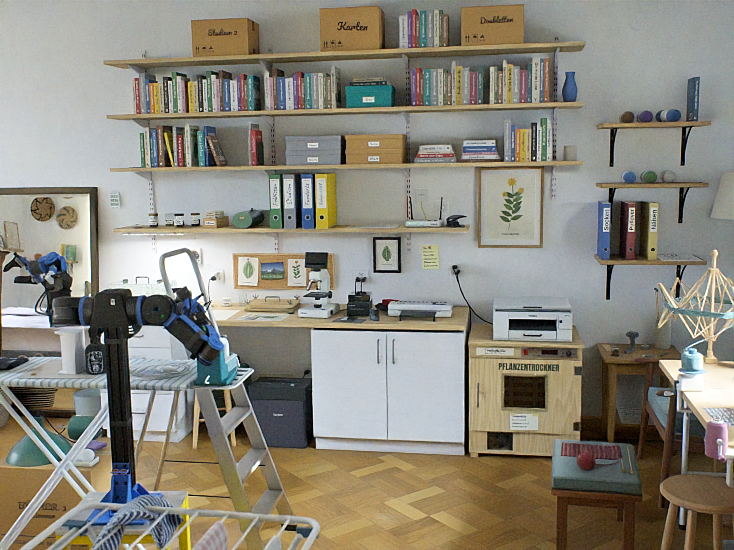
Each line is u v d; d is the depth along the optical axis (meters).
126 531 2.660
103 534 1.622
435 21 4.541
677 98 4.611
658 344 4.678
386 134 4.655
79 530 1.654
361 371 4.562
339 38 4.623
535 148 4.540
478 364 4.443
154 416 4.820
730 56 4.533
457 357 4.457
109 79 5.169
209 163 4.898
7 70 5.279
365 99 4.661
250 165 4.832
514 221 4.844
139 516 1.692
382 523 3.743
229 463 3.263
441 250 4.964
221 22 4.726
